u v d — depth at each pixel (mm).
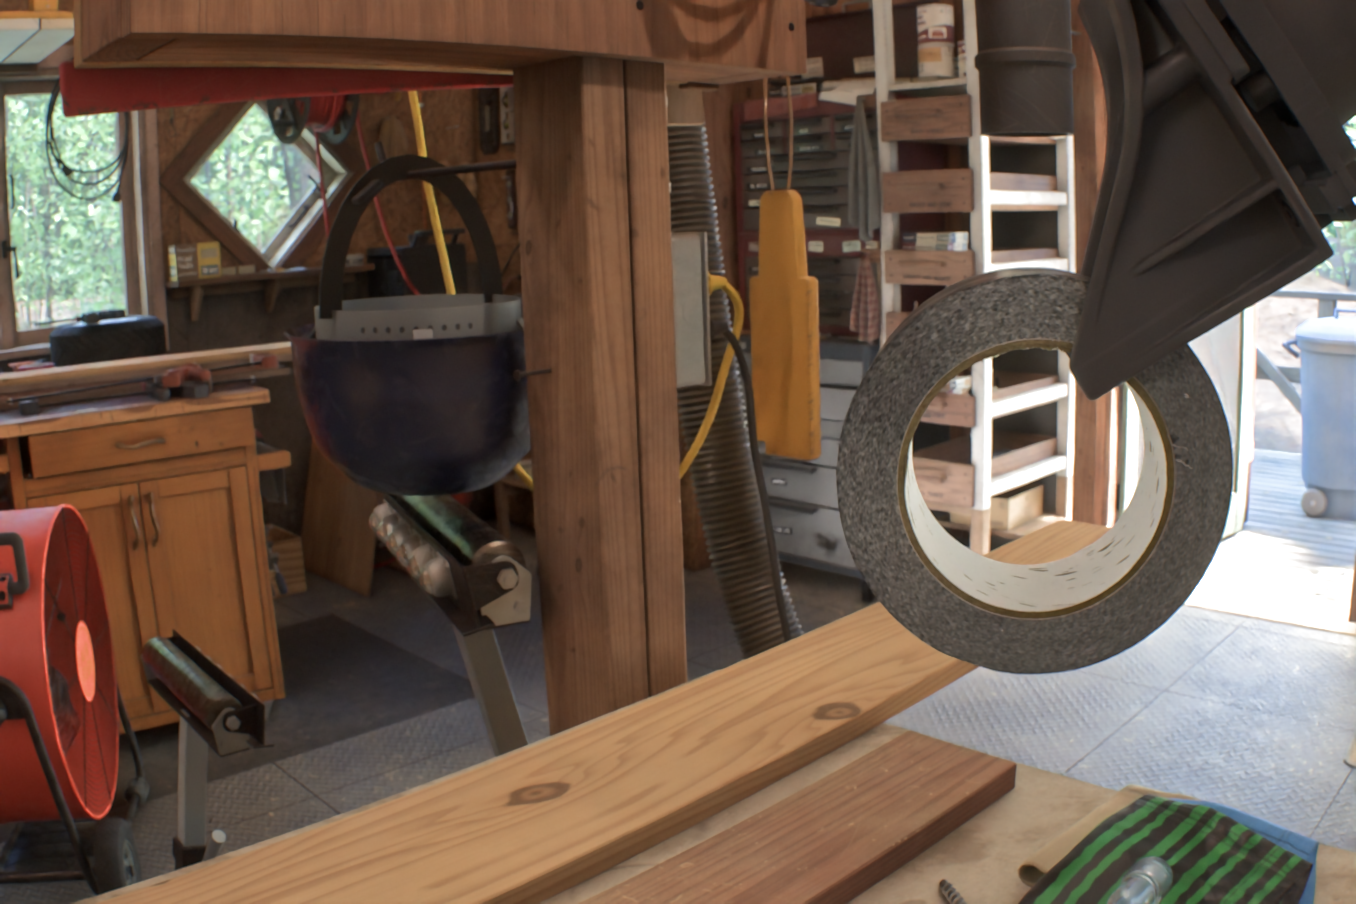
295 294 4347
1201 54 273
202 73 765
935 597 342
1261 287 283
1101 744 2659
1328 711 2678
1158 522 323
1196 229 291
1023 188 3440
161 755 2746
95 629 2512
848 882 621
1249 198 279
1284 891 541
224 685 1445
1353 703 2702
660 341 951
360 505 4125
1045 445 3673
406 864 644
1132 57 282
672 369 963
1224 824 593
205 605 2800
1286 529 4348
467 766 2722
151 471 2678
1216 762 2495
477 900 606
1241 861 567
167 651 1502
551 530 973
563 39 828
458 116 4777
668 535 978
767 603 1212
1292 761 2444
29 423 2463
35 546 2023
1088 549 372
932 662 929
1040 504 3773
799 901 597
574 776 757
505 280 4502
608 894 612
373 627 3731
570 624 973
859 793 716
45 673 1908
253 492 2843
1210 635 3297
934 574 341
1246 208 292
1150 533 328
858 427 339
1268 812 2233
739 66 959
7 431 2432
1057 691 2998
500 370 973
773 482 3973
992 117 906
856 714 838
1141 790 690
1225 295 298
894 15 3872
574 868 652
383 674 3321
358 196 1002
